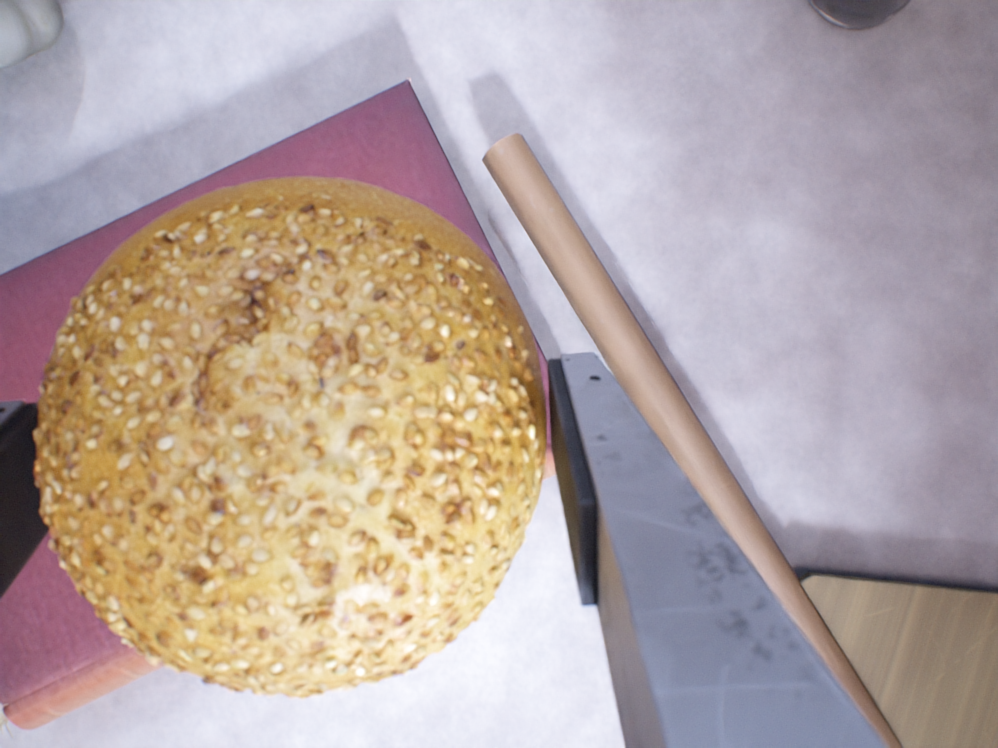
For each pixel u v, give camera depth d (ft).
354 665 0.296
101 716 0.814
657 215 0.838
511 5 0.861
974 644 0.760
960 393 0.813
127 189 0.858
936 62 0.842
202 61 0.867
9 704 0.741
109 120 0.865
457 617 0.313
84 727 0.814
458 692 0.805
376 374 0.287
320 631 0.283
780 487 0.811
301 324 0.291
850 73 0.844
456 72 0.857
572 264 0.764
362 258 0.307
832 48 0.846
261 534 0.272
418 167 0.769
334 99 0.859
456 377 0.300
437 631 0.310
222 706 0.811
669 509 0.245
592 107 0.849
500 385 0.316
